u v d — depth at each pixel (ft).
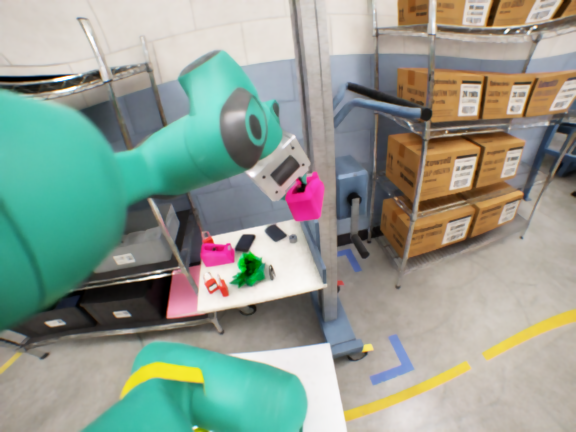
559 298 3.813
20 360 3.890
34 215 0.240
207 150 0.895
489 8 2.464
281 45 3.464
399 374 3.392
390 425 2.776
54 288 0.287
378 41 3.666
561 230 5.245
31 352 3.707
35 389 3.464
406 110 1.671
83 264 0.330
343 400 3.196
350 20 3.409
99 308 3.597
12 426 3.160
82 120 0.348
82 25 1.647
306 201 1.712
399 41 3.710
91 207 0.326
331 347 3.397
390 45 3.731
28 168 0.240
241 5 3.011
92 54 2.848
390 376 3.394
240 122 0.895
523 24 2.655
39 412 3.211
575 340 3.249
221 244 3.002
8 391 3.520
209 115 0.876
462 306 4.167
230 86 0.972
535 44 3.987
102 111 3.310
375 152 4.653
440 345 3.648
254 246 3.179
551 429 2.554
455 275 4.791
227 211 4.836
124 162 0.812
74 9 2.575
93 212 0.331
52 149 0.272
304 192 1.713
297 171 1.655
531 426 2.564
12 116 0.251
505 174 4.172
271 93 3.845
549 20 2.711
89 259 0.342
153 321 3.989
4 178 0.221
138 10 2.717
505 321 3.684
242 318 4.589
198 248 5.158
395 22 3.513
